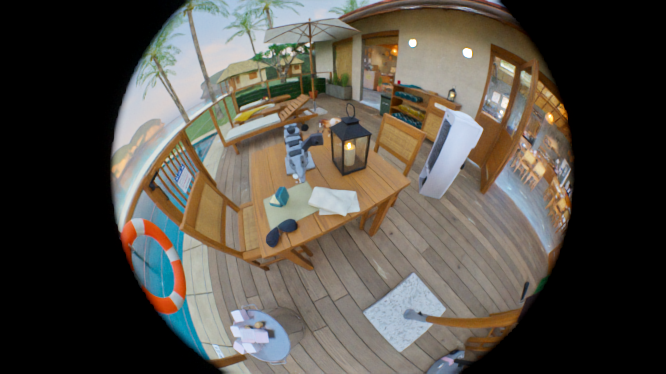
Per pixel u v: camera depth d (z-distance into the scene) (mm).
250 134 2101
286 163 732
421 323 483
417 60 2111
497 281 480
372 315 610
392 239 1126
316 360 316
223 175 1740
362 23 2548
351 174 687
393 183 640
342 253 1049
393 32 2084
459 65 1412
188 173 931
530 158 1139
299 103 2421
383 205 804
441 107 1884
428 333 411
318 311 683
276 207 534
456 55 1335
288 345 267
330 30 2241
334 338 499
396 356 306
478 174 1748
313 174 687
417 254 991
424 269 876
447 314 493
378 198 577
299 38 2559
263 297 694
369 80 6422
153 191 327
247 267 863
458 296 588
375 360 307
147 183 265
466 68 1326
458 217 1211
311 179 662
